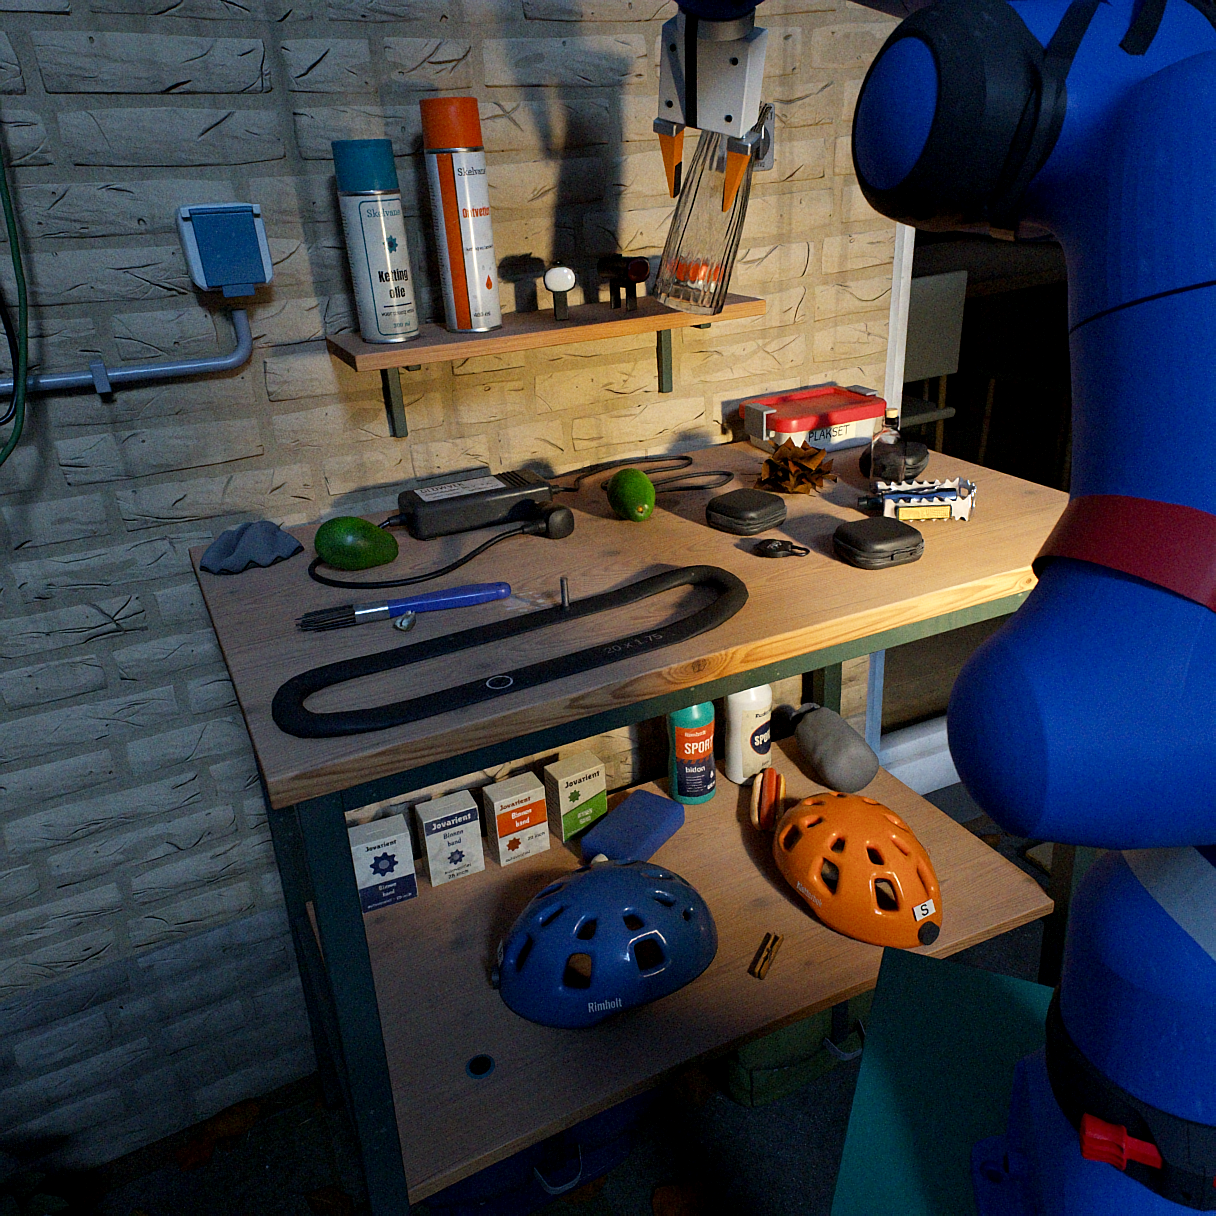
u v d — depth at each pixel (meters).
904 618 1.002
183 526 1.253
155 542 1.245
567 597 0.998
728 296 1.355
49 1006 1.396
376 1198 0.986
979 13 0.523
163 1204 1.454
